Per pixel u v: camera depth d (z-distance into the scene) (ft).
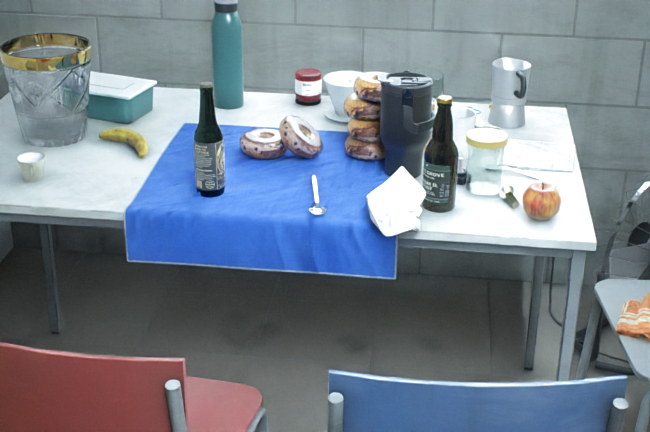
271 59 10.625
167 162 7.712
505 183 7.445
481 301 10.927
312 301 10.891
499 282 11.289
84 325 10.429
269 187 7.335
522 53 10.294
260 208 7.031
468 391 4.960
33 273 11.360
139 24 10.639
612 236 9.369
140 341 10.180
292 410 9.216
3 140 8.069
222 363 9.857
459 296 11.014
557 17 10.108
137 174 7.519
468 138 7.114
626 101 10.368
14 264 11.536
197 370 9.750
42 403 5.296
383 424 5.089
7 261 11.595
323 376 9.685
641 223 10.010
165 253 7.038
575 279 6.831
